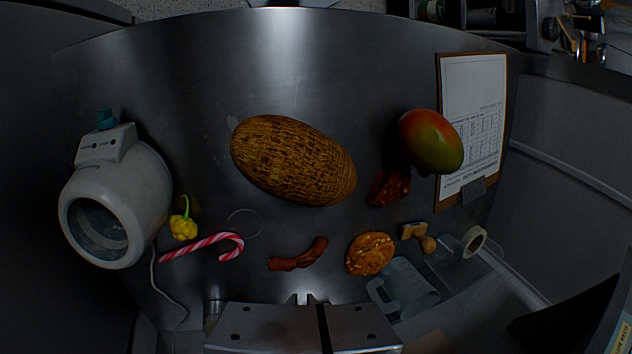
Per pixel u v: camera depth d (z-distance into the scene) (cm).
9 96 13.5
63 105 21.3
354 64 32.4
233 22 26.0
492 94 42.0
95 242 19.7
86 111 23.1
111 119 22.0
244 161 25.3
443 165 31.1
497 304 46.3
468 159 45.8
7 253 11.2
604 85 25.0
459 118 41.1
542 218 44.9
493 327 40.5
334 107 33.9
